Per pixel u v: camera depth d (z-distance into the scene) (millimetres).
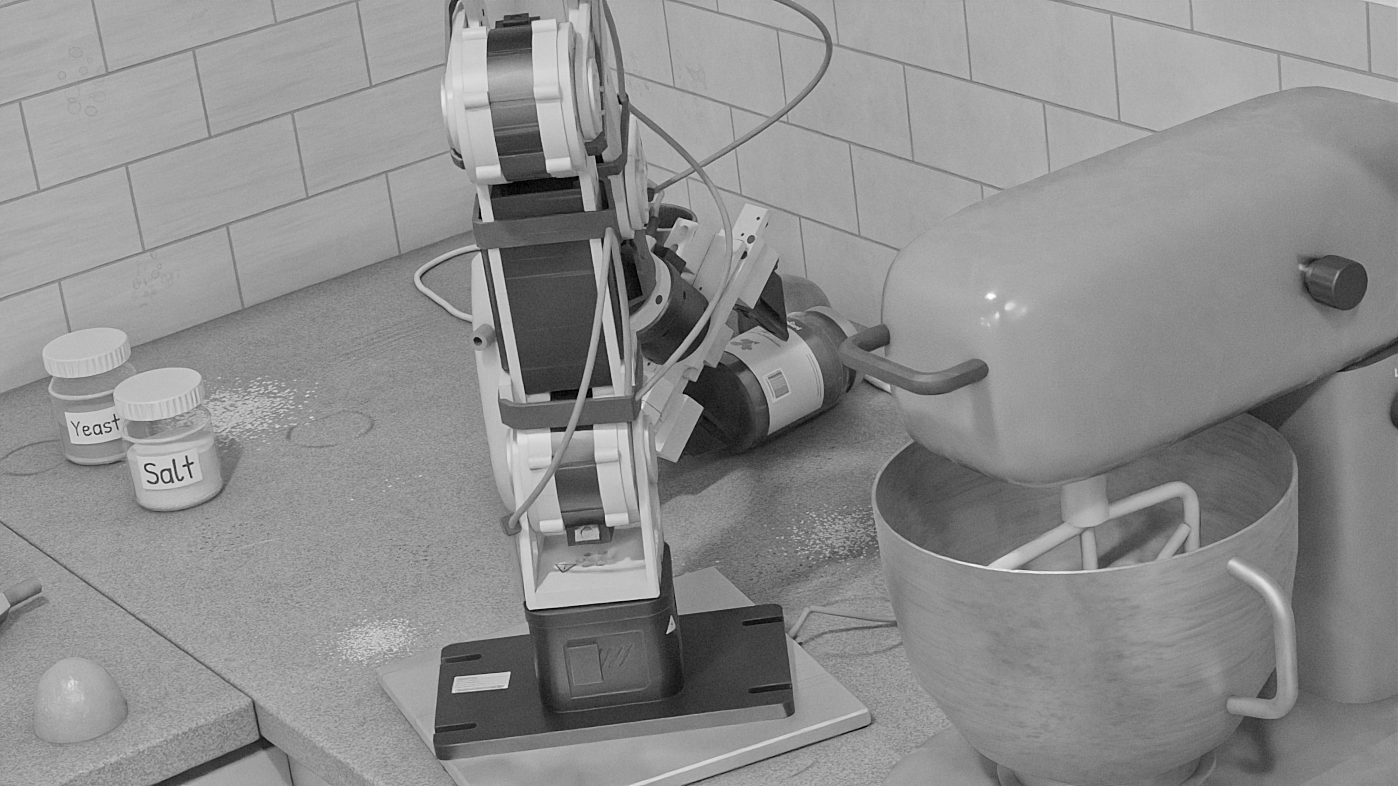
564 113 1667
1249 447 1645
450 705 1846
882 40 2233
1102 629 1509
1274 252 1547
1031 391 1484
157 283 2511
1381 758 1638
